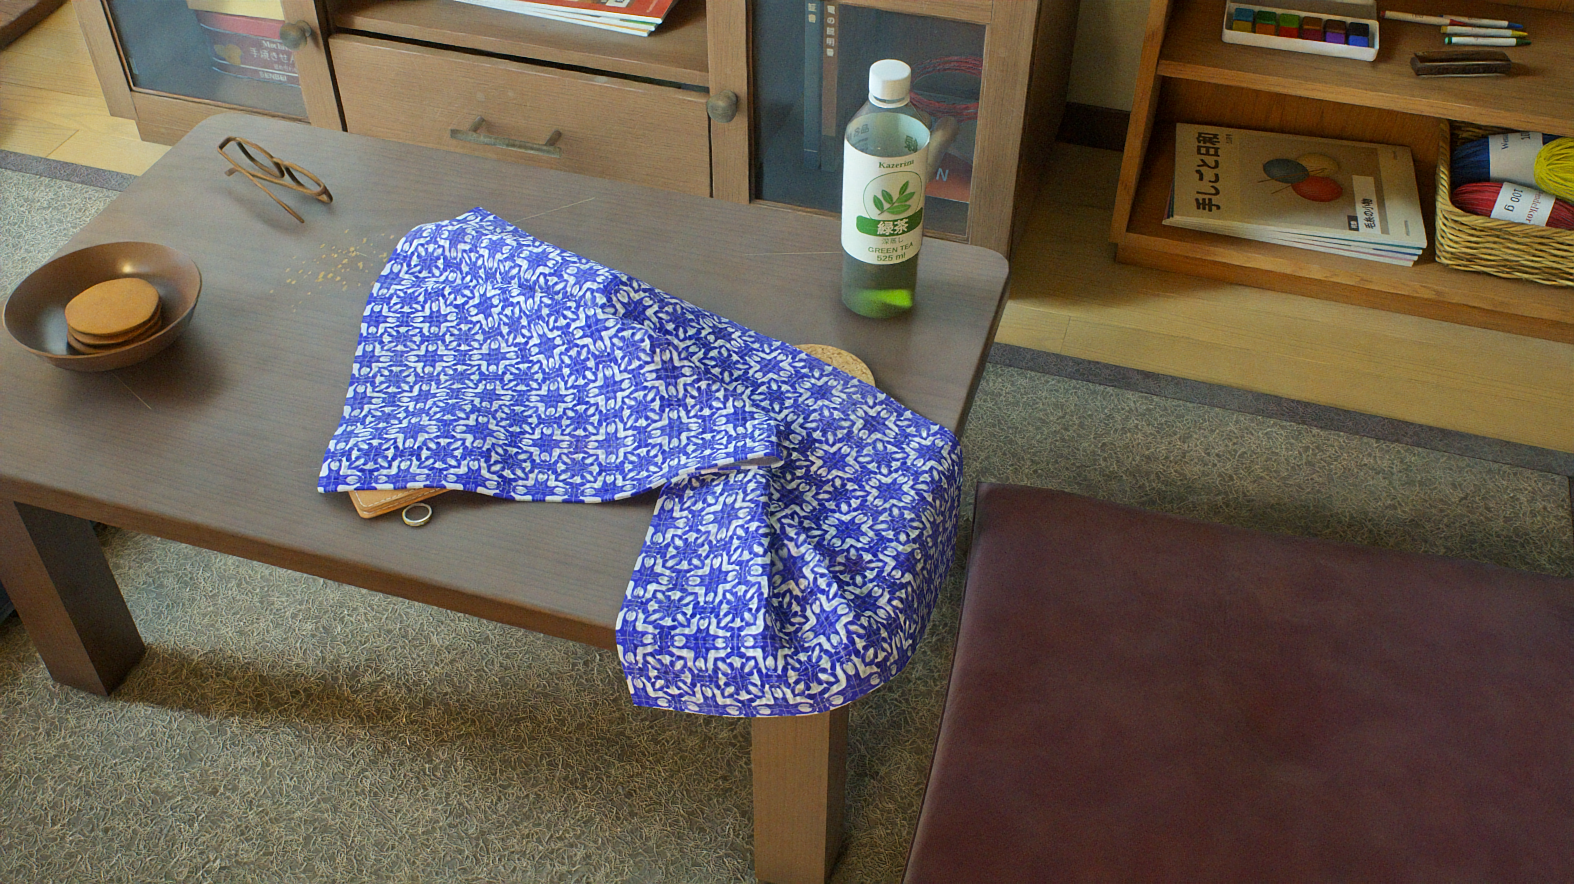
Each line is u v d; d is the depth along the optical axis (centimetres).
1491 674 133.5
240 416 118.1
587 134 181.9
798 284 130.3
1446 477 160.7
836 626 101.1
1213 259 181.0
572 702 139.2
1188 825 121.9
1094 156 206.5
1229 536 146.4
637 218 137.3
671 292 129.5
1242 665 133.8
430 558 107.4
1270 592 140.4
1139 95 170.1
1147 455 163.0
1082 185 201.5
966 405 119.7
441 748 135.6
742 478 109.5
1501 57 164.3
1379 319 181.2
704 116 175.2
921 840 124.1
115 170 203.6
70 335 122.1
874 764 134.4
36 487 112.9
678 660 102.1
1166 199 187.2
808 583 103.7
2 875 126.3
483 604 105.6
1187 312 182.1
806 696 100.1
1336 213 181.0
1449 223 172.8
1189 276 187.2
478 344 124.0
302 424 117.4
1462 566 143.4
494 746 135.7
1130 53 198.4
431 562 107.1
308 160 144.0
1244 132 193.9
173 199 139.3
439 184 141.2
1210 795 123.8
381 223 136.7
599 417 116.8
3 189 198.9
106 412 118.4
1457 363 175.4
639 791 132.4
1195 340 178.3
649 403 115.9
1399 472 161.2
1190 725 128.9
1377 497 158.5
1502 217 172.3
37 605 131.8
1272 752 129.0
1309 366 174.9
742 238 135.1
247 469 113.8
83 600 132.7
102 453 115.0
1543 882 118.9
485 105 183.6
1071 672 133.8
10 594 131.9
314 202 139.0
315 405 119.0
